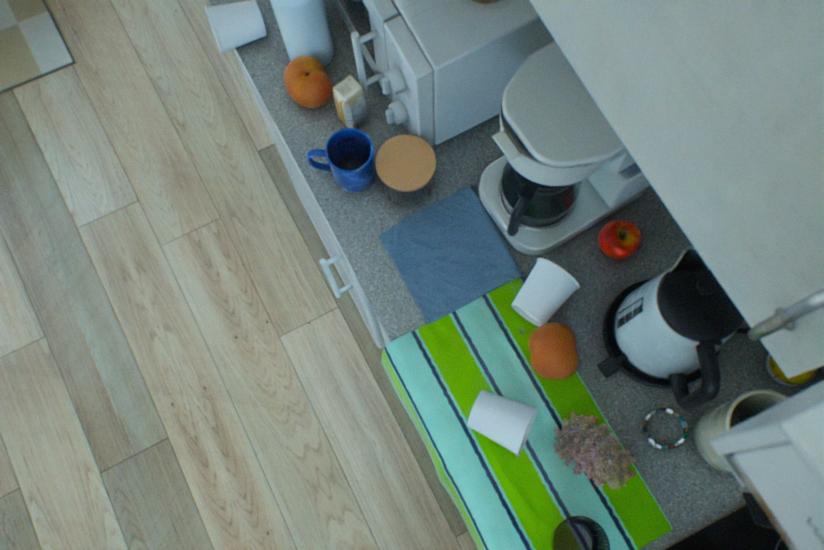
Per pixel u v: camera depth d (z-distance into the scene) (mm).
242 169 2385
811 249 576
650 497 1208
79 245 2328
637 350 1189
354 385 2180
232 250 2310
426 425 1258
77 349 2237
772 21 503
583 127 1028
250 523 2084
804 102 510
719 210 663
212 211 2347
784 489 471
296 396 2177
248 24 1412
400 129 1406
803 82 503
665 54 628
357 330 2226
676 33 602
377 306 1311
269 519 2085
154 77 2484
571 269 1319
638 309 1146
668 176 715
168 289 2281
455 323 1296
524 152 1054
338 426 2148
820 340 622
